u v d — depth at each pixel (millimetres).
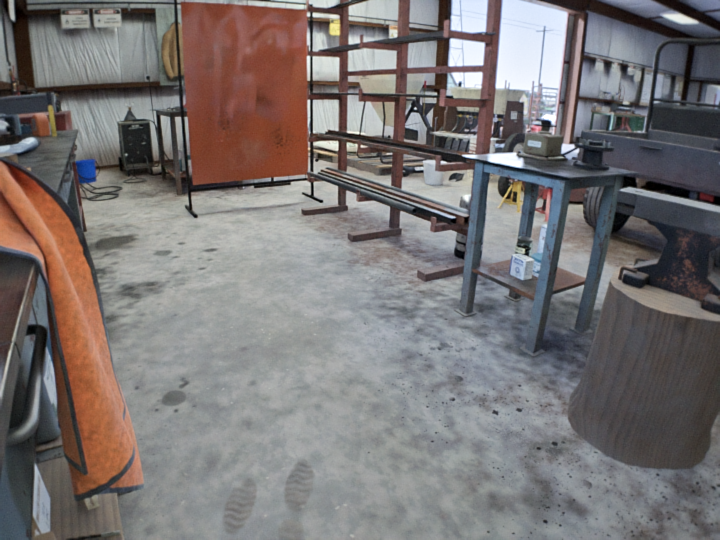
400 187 3312
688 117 3370
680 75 13334
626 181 3493
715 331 1098
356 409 1548
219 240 3258
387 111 5921
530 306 2316
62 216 372
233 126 3926
